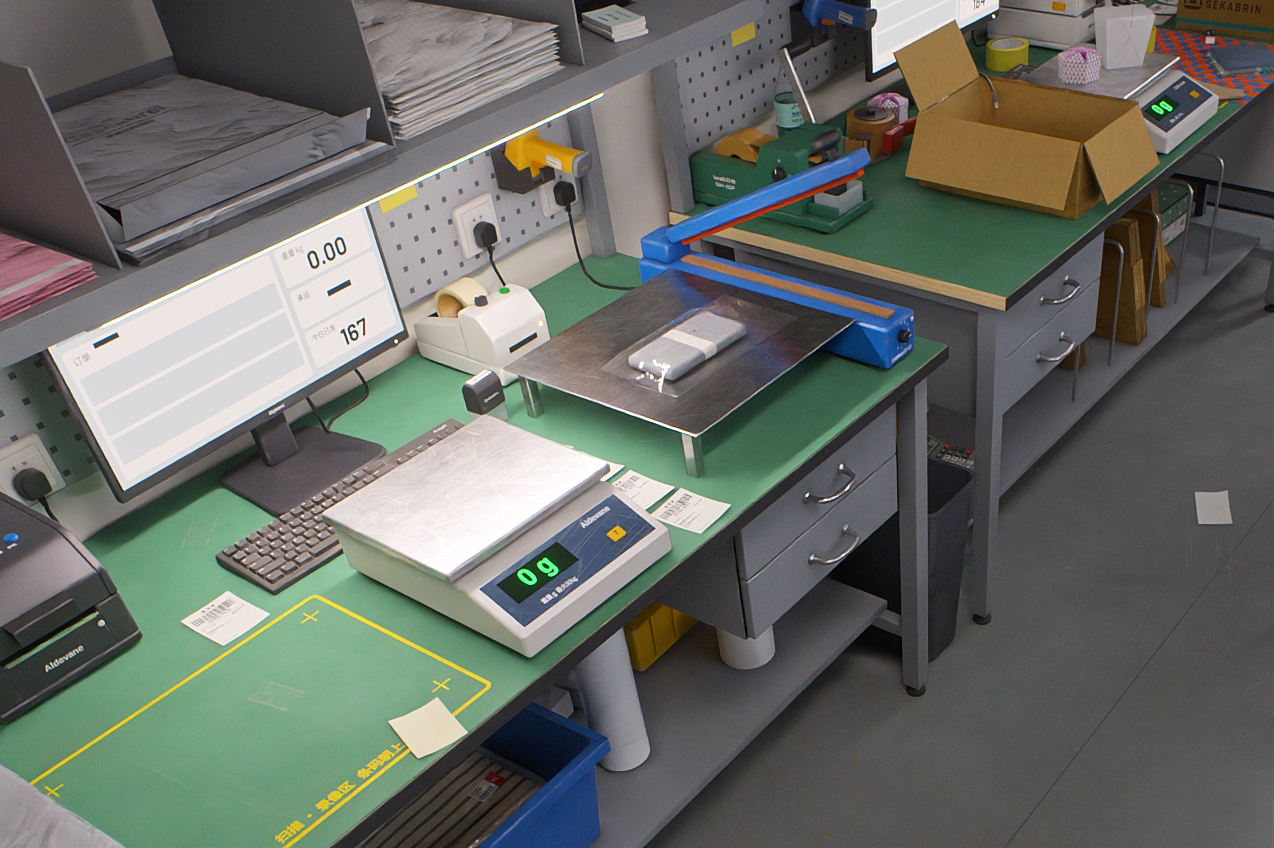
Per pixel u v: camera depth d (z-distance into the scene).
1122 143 2.490
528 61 1.720
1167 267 3.583
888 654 2.824
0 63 1.240
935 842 2.432
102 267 1.366
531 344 2.143
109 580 1.630
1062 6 3.131
